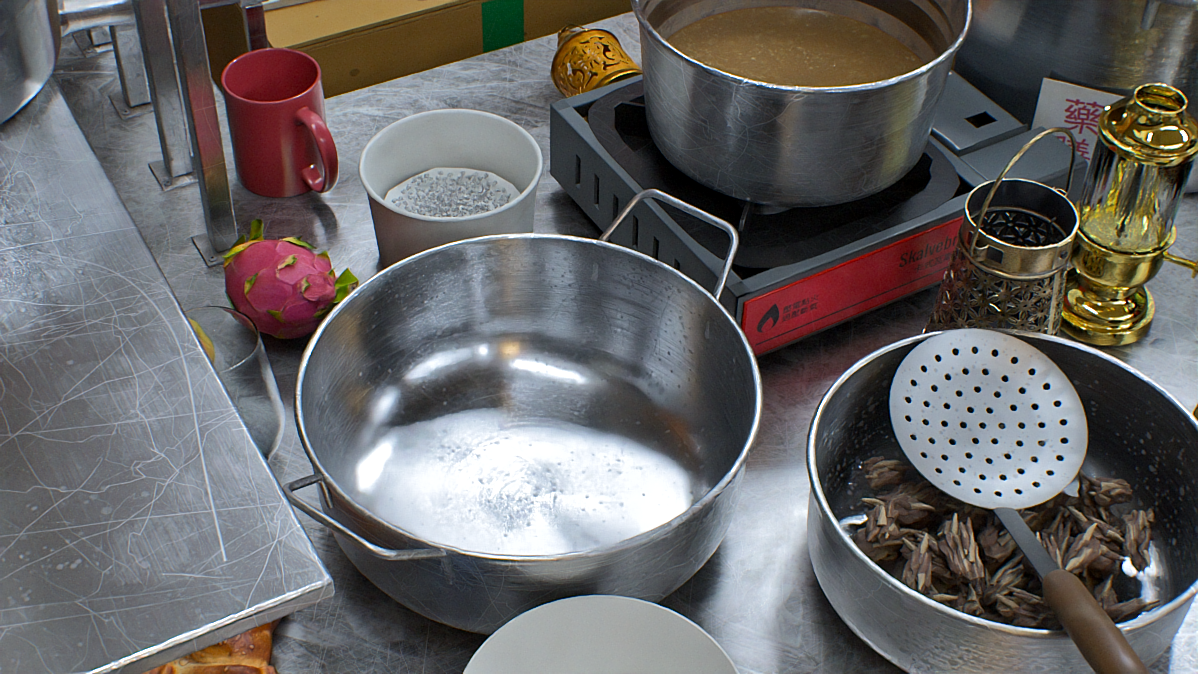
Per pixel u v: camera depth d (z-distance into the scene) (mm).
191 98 1253
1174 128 1180
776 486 1184
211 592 692
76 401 771
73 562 702
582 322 1248
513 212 1286
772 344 1257
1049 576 989
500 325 1252
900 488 1138
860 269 1257
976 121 1432
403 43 1688
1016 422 1137
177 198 1411
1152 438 1140
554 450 1205
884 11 1347
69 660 666
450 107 1515
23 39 910
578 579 1009
